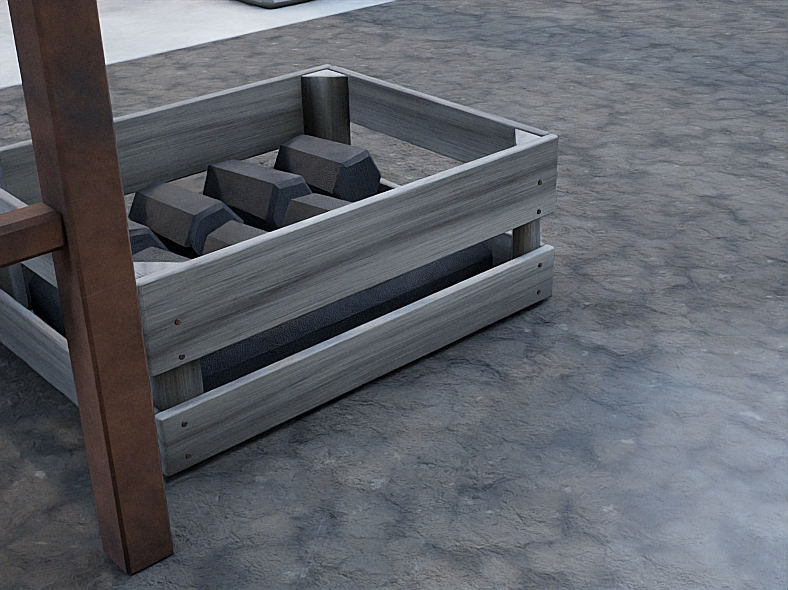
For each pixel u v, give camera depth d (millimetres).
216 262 674
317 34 1689
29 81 516
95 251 547
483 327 868
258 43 1651
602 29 1677
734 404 773
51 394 805
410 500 687
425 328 821
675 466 712
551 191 866
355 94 1010
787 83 1419
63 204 532
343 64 1542
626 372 813
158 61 1577
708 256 980
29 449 744
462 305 840
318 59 1567
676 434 743
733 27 1669
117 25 1759
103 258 551
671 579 620
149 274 653
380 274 771
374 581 624
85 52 509
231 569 635
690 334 860
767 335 856
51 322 854
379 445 739
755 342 847
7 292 866
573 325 877
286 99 1011
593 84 1434
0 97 1443
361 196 939
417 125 959
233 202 911
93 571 636
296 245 712
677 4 1805
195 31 1714
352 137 1276
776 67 1482
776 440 734
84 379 584
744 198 1093
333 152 942
